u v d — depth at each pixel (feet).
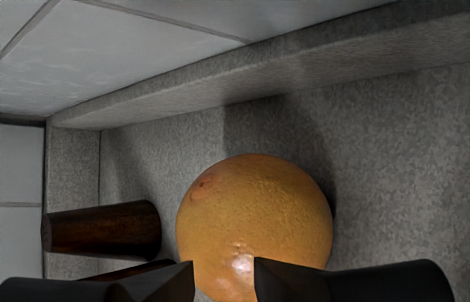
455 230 0.665
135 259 1.289
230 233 0.684
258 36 0.709
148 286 0.321
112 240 1.211
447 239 0.674
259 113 1.022
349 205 0.826
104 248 1.207
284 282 0.313
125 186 1.475
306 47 0.666
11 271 1.426
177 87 0.923
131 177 1.447
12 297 0.213
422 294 0.209
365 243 0.793
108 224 1.212
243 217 0.685
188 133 1.222
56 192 1.520
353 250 0.811
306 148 0.913
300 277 0.326
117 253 1.237
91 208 1.234
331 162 0.864
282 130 0.966
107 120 1.374
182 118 1.248
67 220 1.159
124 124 1.461
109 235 1.206
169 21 0.644
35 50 0.765
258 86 0.898
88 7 0.582
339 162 0.850
